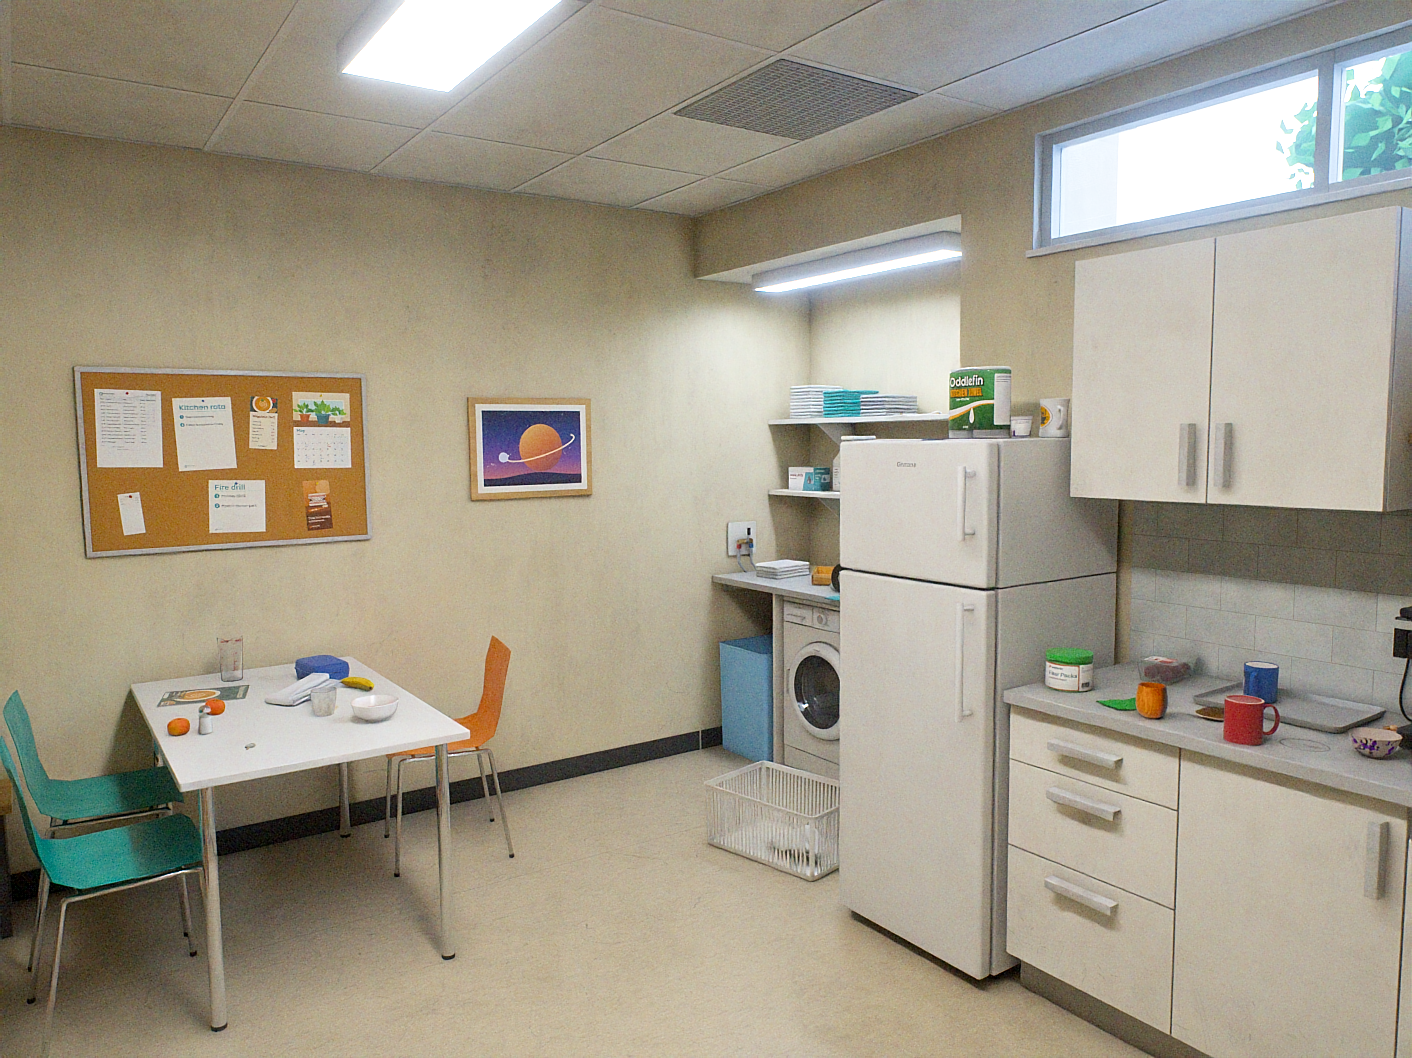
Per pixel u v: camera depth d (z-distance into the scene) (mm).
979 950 2895
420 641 4342
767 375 5297
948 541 2892
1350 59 2580
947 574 2903
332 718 3224
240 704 3410
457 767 4478
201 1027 2788
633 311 4818
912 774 3068
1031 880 2809
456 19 2430
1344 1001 2147
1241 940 2325
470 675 4482
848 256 4334
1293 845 2215
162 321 3708
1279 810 2235
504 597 4547
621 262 4763
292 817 4086
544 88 3123
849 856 3331
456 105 3259
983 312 3542
